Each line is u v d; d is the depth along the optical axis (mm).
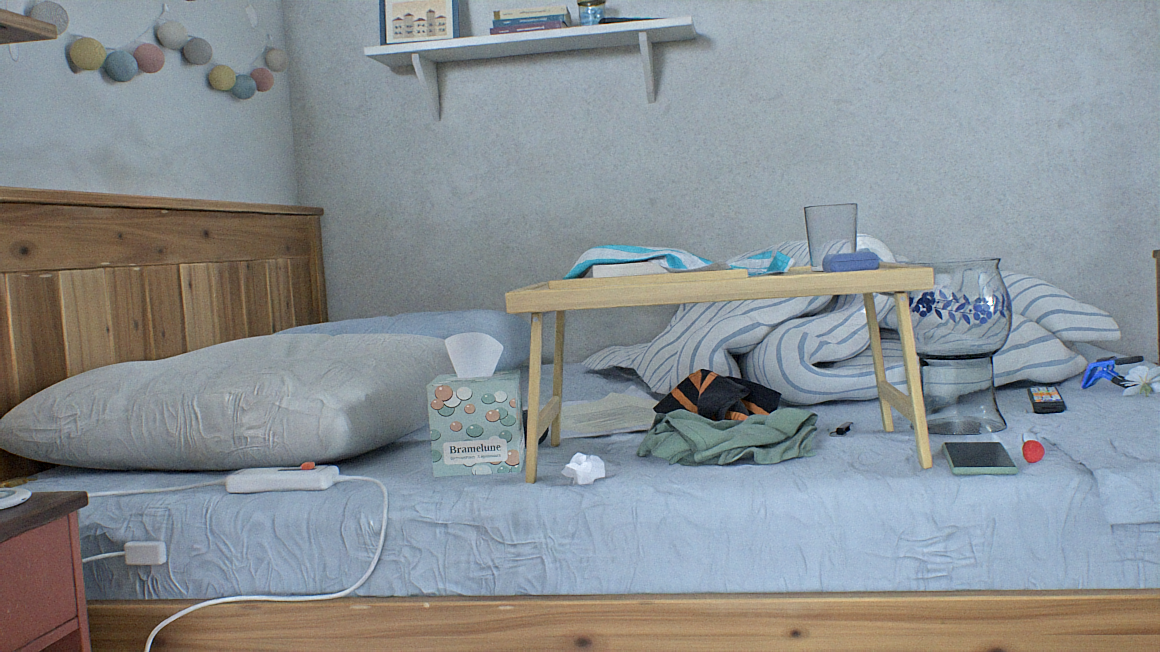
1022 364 1703
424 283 2752
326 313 2767
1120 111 2462
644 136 2635
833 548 1192
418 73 2582
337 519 1284
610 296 1235
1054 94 2481
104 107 1957
